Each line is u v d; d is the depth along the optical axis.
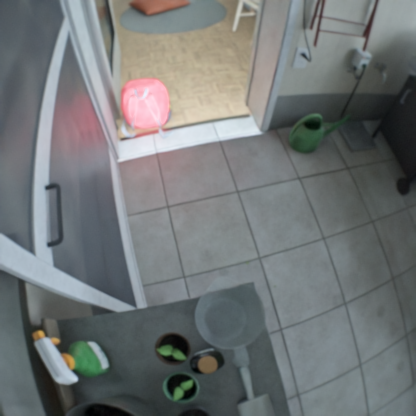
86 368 0.424
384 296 1.349
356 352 1.218
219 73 2.082
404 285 1.370
